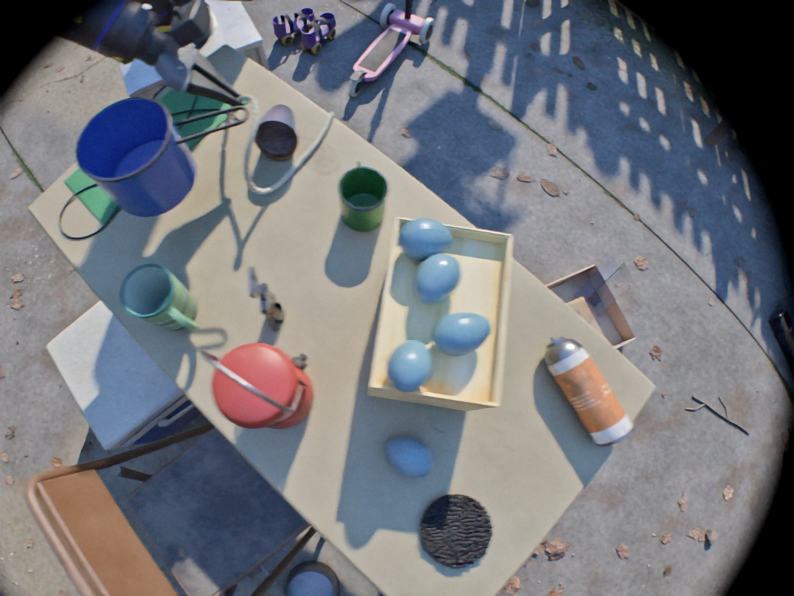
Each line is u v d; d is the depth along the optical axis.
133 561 0.613
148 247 0.709
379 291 0.689
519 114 1.610
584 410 0.598
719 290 1.447
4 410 1.364
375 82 1.645
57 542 0.522
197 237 0.712
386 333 0.543
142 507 0.866
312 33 1.565
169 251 0.707
